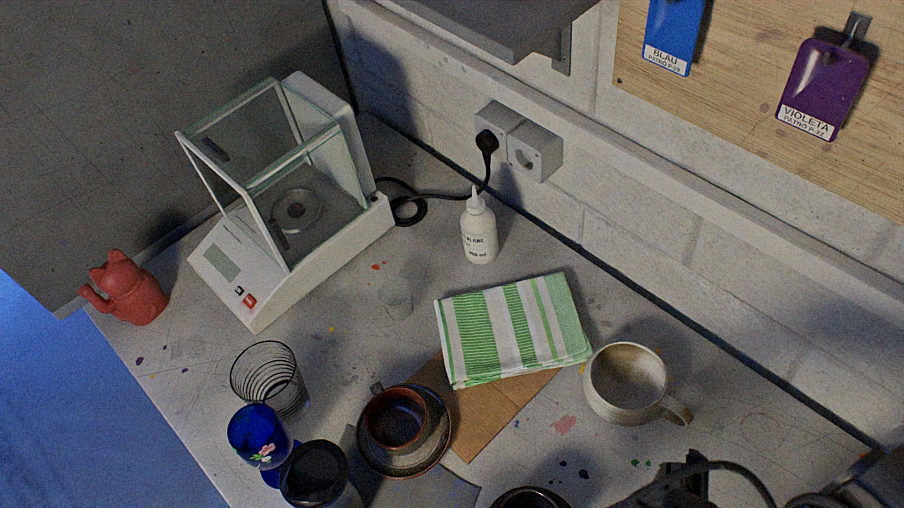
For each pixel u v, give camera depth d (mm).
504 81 1062
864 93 636
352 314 1188
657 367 1038
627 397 1030
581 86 959
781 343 990
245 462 945
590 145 986
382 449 978
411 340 1142
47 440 2115
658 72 806
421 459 1002
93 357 2283
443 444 1006
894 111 626
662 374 1030
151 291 1200
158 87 1199
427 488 988
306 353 1151
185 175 1336
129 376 2221
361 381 1106
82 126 1141
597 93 944
